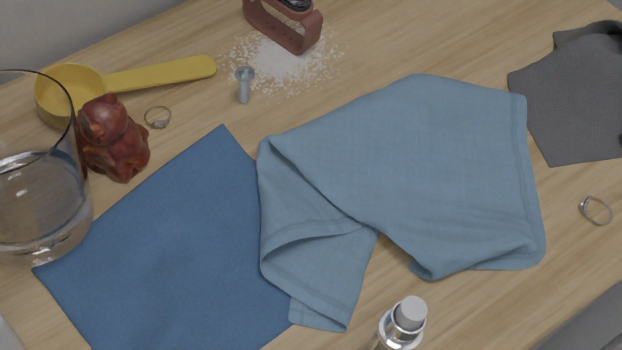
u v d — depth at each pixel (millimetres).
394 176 453
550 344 869
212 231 436
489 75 512
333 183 452
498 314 411
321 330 407
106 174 467
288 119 492
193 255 426
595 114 481
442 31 537
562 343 847
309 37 503
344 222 440
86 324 408
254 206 451
